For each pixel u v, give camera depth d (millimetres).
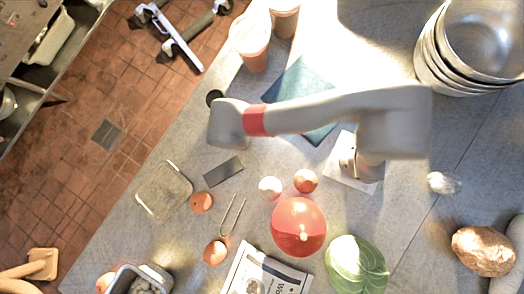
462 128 642
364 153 226
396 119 202
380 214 635
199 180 703
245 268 615
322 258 637
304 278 608
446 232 613
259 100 716
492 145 629
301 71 691
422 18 693
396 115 203
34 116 1848
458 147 637
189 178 708
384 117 208
